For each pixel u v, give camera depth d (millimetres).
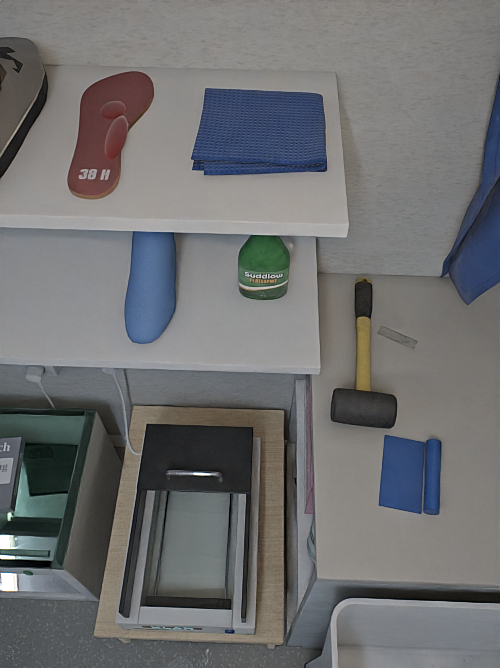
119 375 1509
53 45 777
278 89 766
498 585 810
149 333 876
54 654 1530
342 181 662
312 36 754
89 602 1603
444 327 1063
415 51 766
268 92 739
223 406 1634
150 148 694
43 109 738
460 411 964
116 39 767
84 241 1017
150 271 888
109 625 1300
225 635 1290
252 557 1290
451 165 917
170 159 683
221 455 1342
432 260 1102
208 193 650
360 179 947
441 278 1130
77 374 1512
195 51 777
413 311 1083
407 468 904
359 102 831
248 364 873
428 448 906
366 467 907
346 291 1110
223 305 937
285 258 874
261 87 768
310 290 956
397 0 714
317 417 956
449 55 769
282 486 1486
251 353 885
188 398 1601
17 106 676
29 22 752
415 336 1051
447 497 880
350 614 865
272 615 1314
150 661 1522
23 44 731
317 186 657
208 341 897
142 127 718
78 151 679
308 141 683
